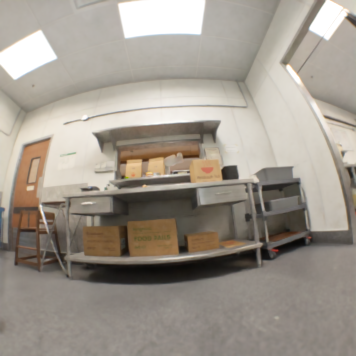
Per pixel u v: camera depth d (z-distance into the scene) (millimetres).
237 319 509
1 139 1587
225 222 1795
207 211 1823
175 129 1958
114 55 1774
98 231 1254
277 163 2049
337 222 1020
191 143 2143
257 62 1962
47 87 1876
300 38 1005
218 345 360
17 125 1971
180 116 2201
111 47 1619
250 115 2307
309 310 385
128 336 426
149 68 2174
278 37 1279
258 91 2191
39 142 2040
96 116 2151
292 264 973
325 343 191
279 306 510
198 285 999
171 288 984
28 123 2099
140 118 2159
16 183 1775
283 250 1425
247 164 2030
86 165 1905
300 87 1286
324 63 1700
